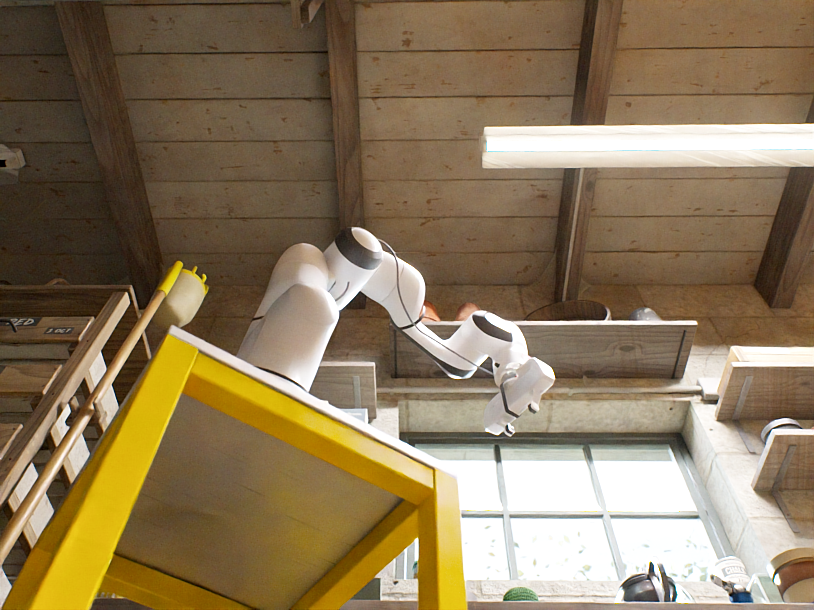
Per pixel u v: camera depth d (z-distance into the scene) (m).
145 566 0.953
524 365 1.530
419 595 0.725
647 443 2.421
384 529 0.873
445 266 2.957
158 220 2.861
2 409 1.603
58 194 2.804
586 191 2.558
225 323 2.797
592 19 2.267
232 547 0.931
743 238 2.859
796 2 2.355
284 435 0.764
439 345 1.657
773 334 2.683
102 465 0.578
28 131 2.657
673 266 2.937
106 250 2.945
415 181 2.744
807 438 1.917
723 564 1.873
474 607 1.093
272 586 0.978
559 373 2.459
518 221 2.834
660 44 2.439
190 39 2.458
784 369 2.164
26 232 2.904
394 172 2.724
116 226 2.674
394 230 2.867
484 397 2.403
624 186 2.740
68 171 2.746
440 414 2.433
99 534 0.534
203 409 0.792
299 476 0.851
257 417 0.750
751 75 2.492
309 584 0.973
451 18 2.403
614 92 2.535
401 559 2.039
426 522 0.788
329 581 0.934
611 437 2.442
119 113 2.533
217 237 2.901
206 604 0.965
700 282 2.979
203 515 0.895
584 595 1.769
